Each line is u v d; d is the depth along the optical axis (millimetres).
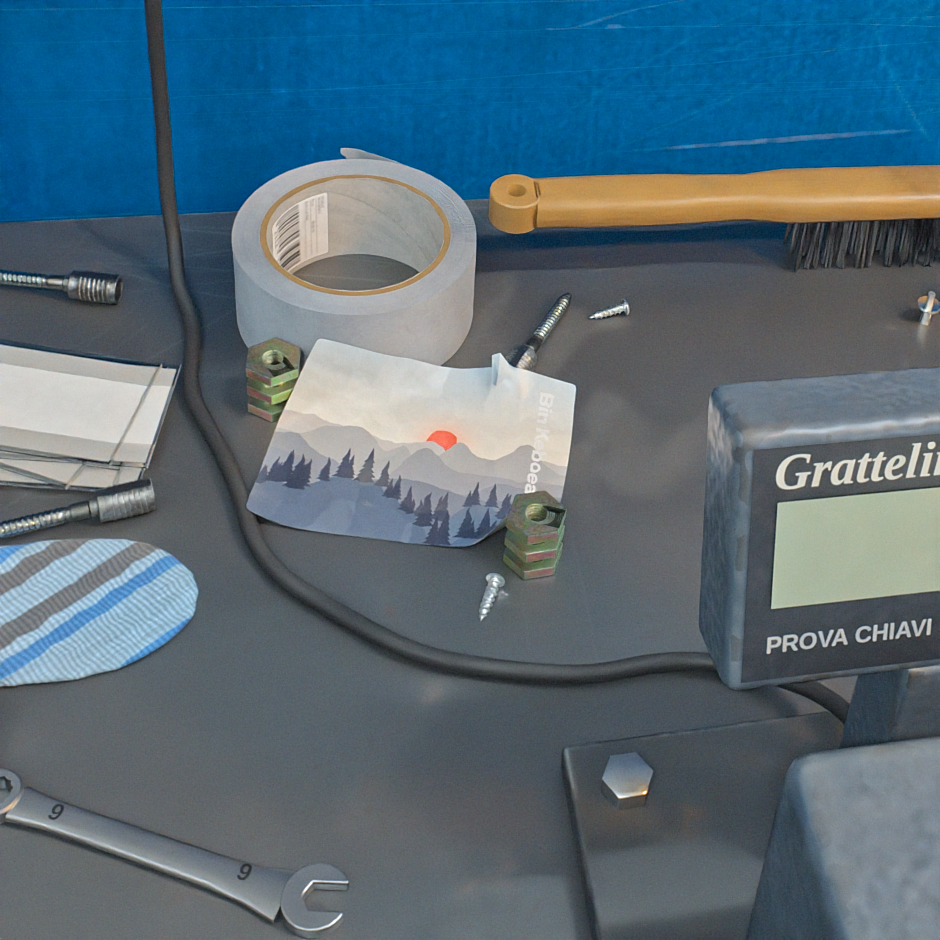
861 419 487
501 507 711
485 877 585
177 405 736
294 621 656
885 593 505
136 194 848
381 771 611
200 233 825
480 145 877
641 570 695
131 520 685
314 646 649
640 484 731
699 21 861
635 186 818
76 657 631
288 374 724
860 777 478
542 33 844
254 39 810
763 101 902
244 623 653
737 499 484
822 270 858
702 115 899
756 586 493
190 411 729
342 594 668
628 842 587
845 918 448
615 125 889
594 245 853
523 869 589
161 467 708
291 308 728
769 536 488
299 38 815
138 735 612
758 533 487
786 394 499
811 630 504
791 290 843
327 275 812
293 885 570
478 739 625
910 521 498
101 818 582
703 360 796
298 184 790
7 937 553
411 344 748
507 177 811
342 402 744
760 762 618
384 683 639
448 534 696
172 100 820
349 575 676
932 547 504
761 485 482
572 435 749
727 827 596
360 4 811
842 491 490
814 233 845
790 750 623
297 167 860
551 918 576
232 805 595
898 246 881
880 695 545
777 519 486
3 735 607
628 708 643
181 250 788
